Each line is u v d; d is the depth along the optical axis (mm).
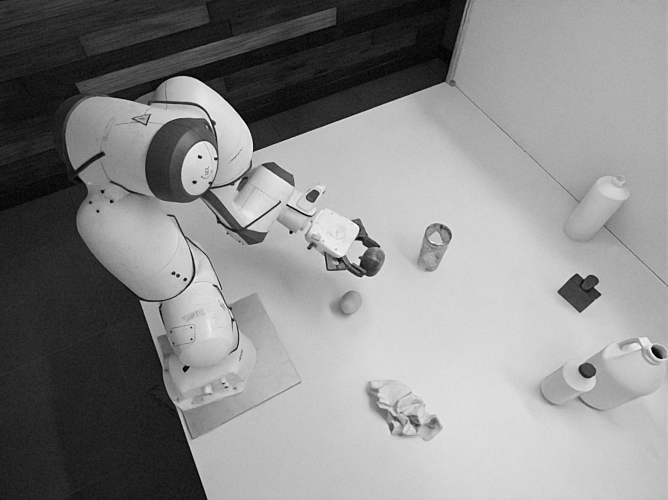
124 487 1659
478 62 1516
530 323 1154
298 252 1264
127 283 624
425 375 1078
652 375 874
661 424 1021
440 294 1197
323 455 979
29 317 2023
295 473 959
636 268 1247
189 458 1715
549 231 1313
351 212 1343
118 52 2045
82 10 1846
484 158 1471
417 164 1453
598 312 1173
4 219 2319
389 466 969
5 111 1992
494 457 980
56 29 1851
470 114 1587
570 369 943
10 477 1672
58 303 2063
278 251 1265
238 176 739
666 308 1181
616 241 1296
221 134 636
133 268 585
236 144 674
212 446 986
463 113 1589
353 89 2917
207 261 806
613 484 954
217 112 618
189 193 534
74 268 2165
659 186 1125
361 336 1130
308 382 1065
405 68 3032
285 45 2452
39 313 2034
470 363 1095
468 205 1363
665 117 1045
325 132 1529
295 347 1112
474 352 1110
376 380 1055
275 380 1058
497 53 1424
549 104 1325
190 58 2237
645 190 1164
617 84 1115
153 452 1725
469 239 1295
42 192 2379
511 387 1064
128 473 1684
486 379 1074
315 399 1044
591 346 1122
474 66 1541
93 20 1893
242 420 1017
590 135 1243
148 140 501
